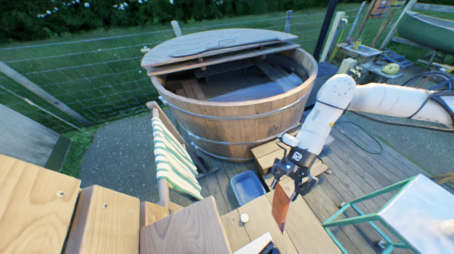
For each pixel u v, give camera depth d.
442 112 0.276
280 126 1.318
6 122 1.404
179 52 1.283
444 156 1.778
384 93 0.295
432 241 0.532
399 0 2.688
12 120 1.458
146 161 1.752
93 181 1.586
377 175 1.612
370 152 1.803
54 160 1.663
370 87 0.307
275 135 1.394
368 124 2.162
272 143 1.400
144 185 1.553
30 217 0.123
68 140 1.927
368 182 1.559
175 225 0.236
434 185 0.671
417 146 1.882
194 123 1.203
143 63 1.180
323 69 1.985
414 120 2.215
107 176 1.624
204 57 1.454
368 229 1.273
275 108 1.078
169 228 0.234
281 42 1.759
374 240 1.221
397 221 0.575
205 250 0.215
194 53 1.284
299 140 0.351
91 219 0.170
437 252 0.511
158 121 0.713
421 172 1.634
